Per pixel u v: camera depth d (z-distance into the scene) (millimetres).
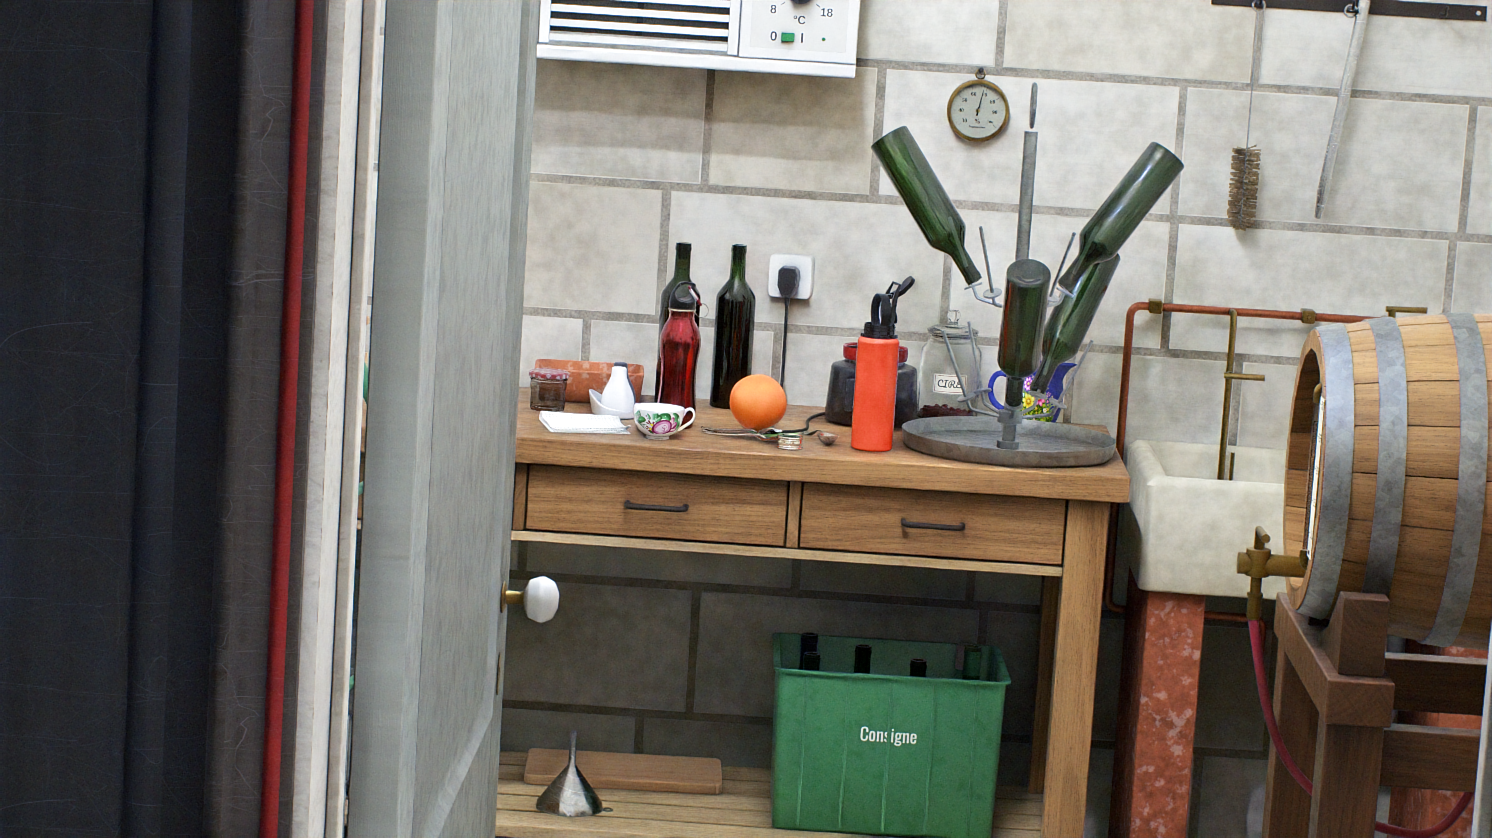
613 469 6104
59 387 2587
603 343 6658
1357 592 4333
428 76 2708
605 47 6392
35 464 2595
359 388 2670
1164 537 6195
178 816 2631
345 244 2621
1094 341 6630
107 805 2631
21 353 2584
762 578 6715
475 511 3284
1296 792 4761
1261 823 6755
